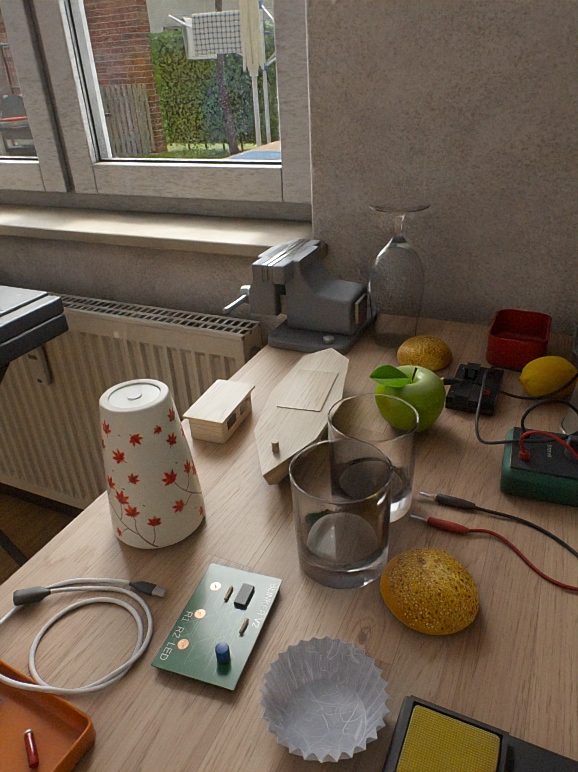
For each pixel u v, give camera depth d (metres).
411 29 0.800
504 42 0.761
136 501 0.496
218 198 1.176
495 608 0.450
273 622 0.450
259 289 0.898
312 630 0.441
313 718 0.382
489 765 0.329
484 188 0.854
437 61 0.804
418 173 0.884
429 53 0.804
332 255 1.008
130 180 1.248
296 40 0.972
